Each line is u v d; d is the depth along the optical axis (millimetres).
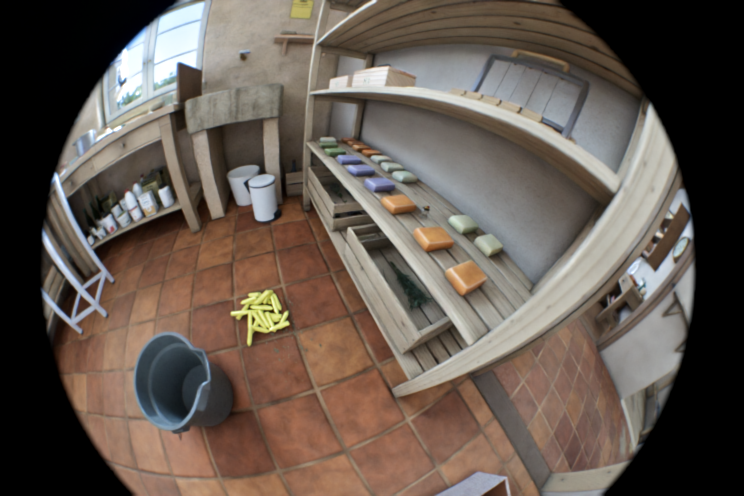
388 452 461
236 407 463
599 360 735
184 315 622
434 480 379
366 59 655
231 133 1065
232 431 397
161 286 668
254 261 920
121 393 230
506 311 326
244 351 615
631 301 638
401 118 704
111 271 554
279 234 1090
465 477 374
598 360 736
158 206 805
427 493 340
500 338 217
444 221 512
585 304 274
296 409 522
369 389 621
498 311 328
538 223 375
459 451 464
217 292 751
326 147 833
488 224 525
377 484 369
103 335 315
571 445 339
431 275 357
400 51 514
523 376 691
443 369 343
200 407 285
